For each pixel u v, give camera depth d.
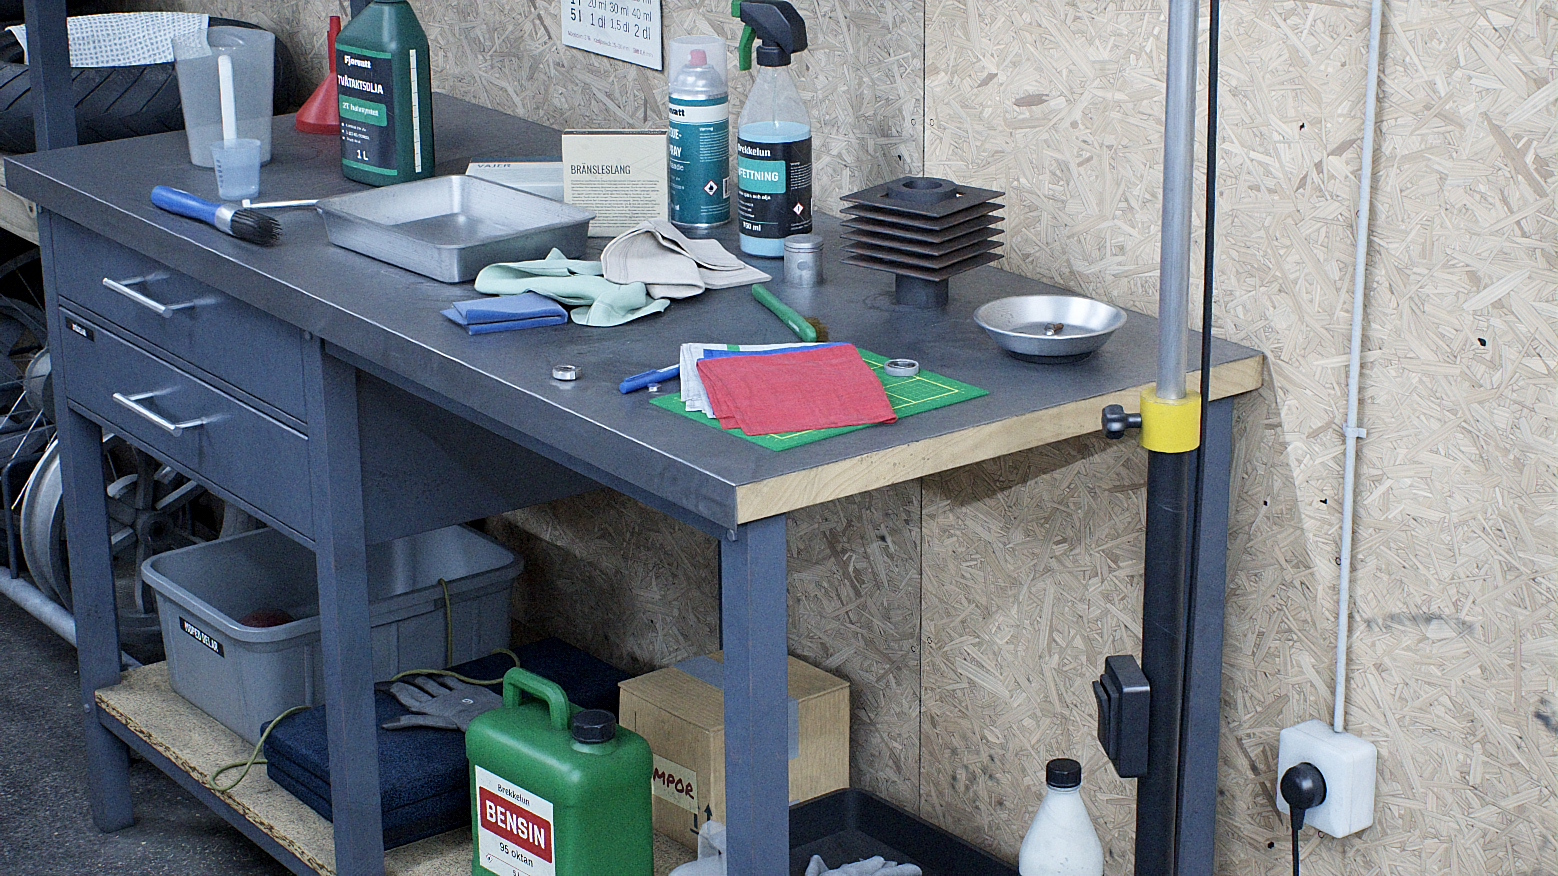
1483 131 2.439
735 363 2.604
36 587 4.587
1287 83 2.610
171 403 3.311
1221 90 2.679
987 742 3.162
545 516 3.840
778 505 2.394
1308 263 2.633
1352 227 2.581
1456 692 2.591
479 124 3.648
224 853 3.704
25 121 3.808
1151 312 2.815
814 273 2.919
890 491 3.214
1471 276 2.482
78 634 3.694
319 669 3.501
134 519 4.145
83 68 3.814
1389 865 2.701
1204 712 2.804
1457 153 2.467
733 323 2.800
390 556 3.864
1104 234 2.847
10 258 4.164
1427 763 2.636
